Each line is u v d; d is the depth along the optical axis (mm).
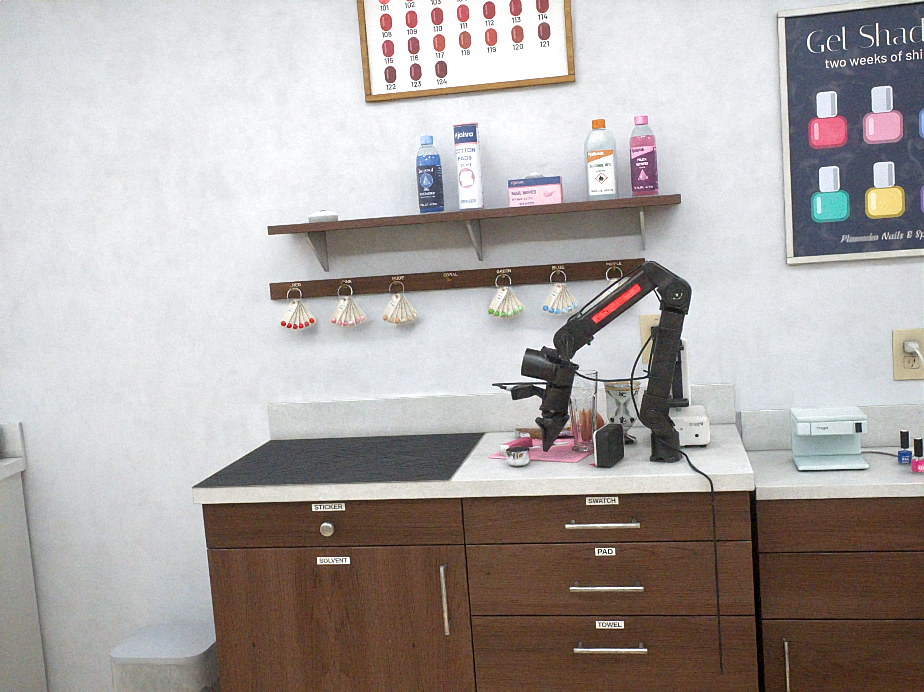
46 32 2771
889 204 2432
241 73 2687
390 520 2255
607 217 2561
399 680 2298
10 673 2841
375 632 2294
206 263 2770
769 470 2354
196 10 2688
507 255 2619
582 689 2223
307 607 2317
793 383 2529
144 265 2803
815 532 2224
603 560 2179
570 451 2368
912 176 2415
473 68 2569
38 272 2864
